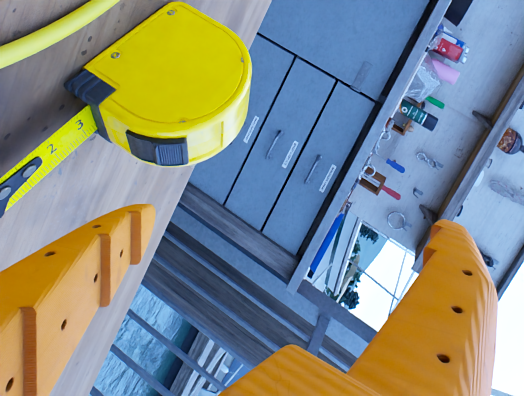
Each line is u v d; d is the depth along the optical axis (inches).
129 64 5.69
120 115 5.19
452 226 3.51
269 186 65.76
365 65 61.12
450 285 2.69
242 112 6.09
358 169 60.06
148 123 5.18
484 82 80.92
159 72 5.70
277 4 64.35
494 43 80.22
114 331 11.94
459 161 82.63
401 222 85.97
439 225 3.49
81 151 6.48
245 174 66.74
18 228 6.01
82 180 6.88
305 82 63.64
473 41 81.17
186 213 72.28
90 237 3.09
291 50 64.03
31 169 5.05
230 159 67.33
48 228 6.66
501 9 79.69
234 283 65.35
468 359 2.13
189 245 82.24
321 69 66.83
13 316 2.31
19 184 5.02
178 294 77.99
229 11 8.77
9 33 4.38
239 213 67.26
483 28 80.62
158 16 6.38
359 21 61.20
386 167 86.36
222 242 70.70
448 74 74.45
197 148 5.72
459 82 82.10
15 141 5.17
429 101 81.36
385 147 86.27
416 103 84.35
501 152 80.59
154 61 5.80
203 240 71.62
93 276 3.04
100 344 11.41
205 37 6.26
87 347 10.65
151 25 6.21
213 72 5.87
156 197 10.02
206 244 71.50
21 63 4.69
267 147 65.61
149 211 3.75
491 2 80.09
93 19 5.08
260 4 10.10
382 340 2.20
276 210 65.60
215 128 5.63
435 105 81.30
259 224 66.43
